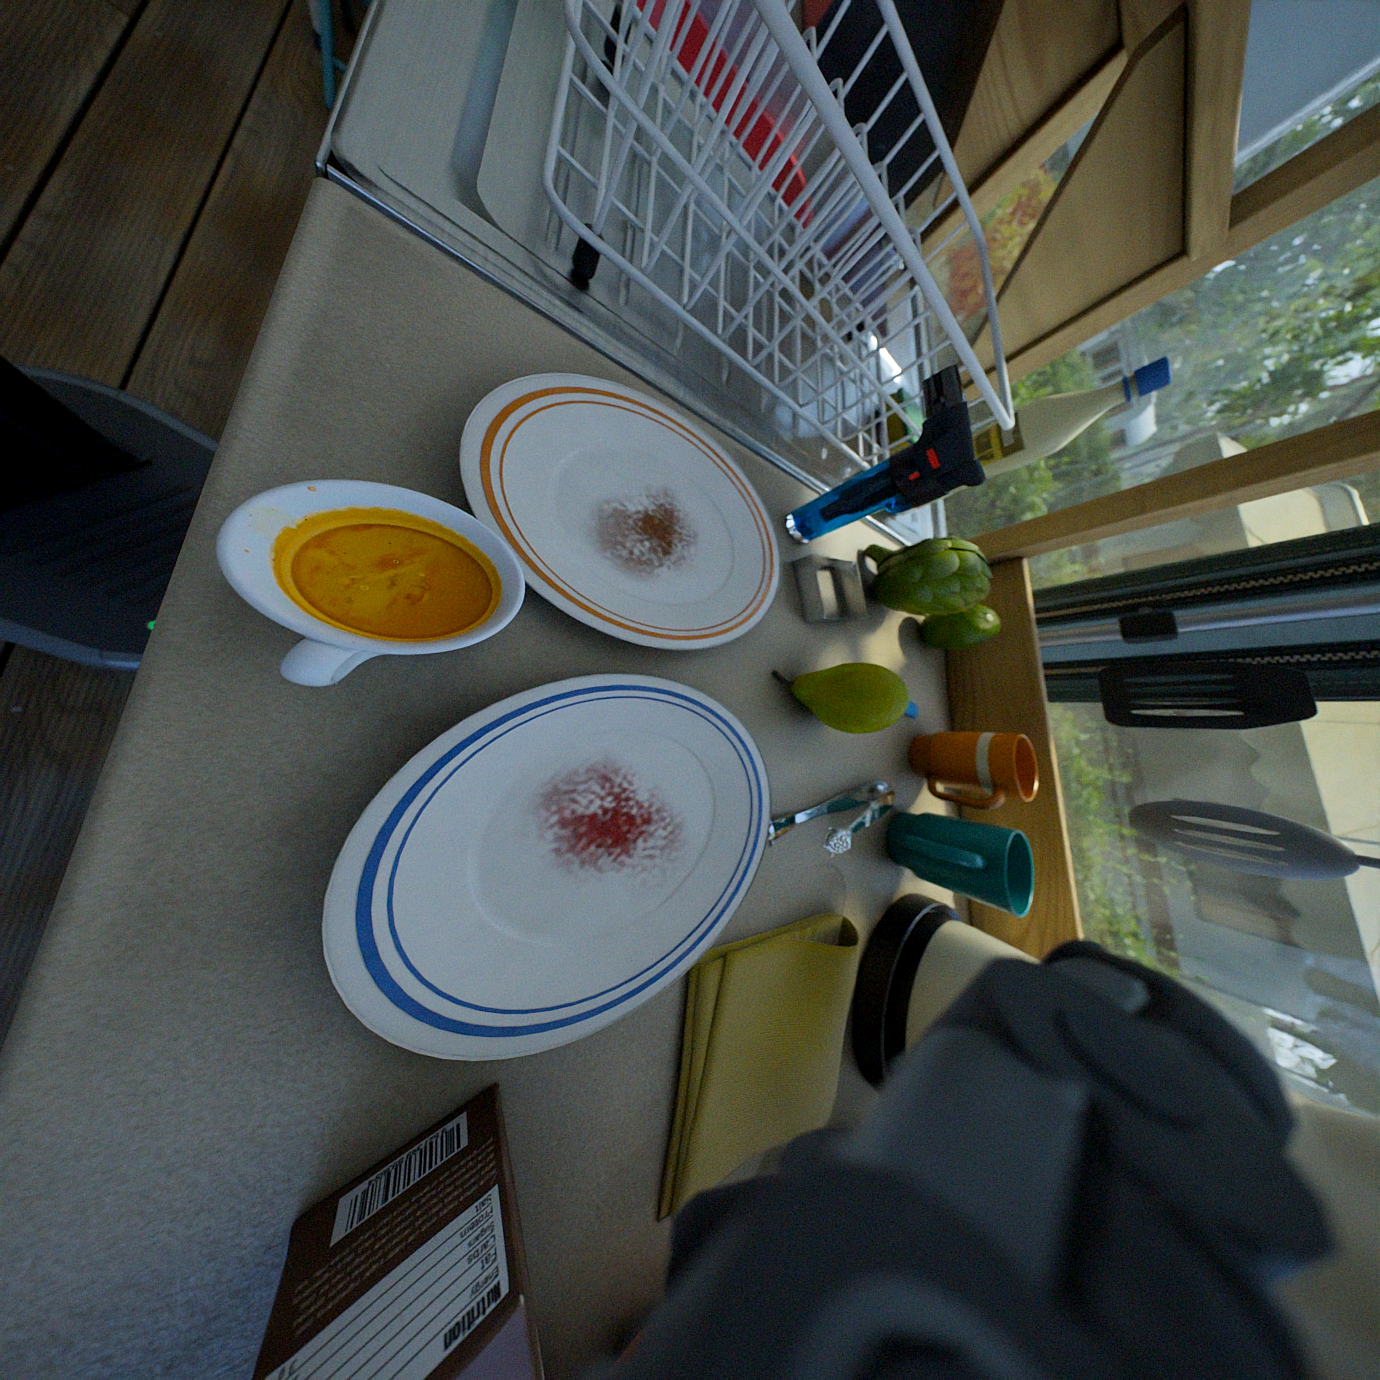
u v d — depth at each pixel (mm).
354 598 100
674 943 170
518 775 147
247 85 763
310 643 85
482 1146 115
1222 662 279
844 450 328
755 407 295
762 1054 196
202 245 693
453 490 151
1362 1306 131
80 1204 84
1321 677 304
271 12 804
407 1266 91
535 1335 98
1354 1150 154
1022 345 422
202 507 110
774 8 121
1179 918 3006
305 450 125
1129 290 360
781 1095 194
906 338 539
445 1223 98
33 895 510
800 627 286
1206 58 227
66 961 87
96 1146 86
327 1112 108
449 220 161
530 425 161
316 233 134
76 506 432
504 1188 104
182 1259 91
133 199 649
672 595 207
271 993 105
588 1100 151
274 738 112
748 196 239
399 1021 109
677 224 266
